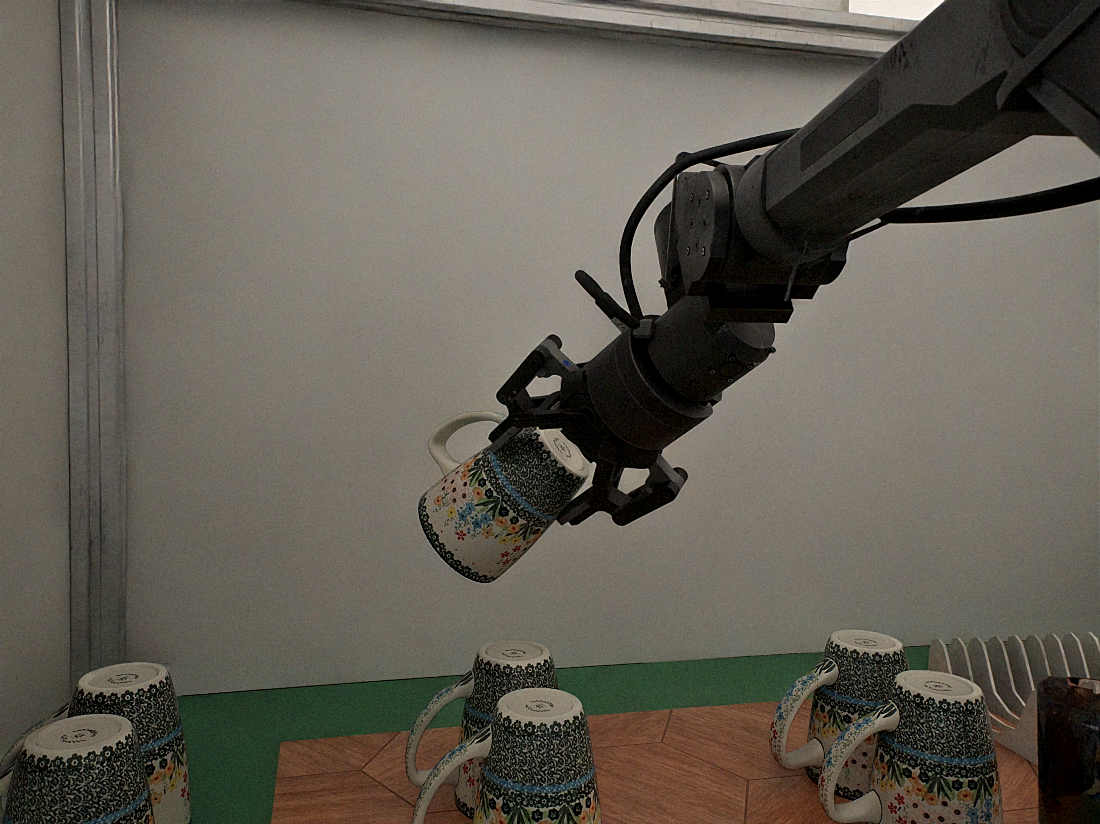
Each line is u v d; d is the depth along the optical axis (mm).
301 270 899
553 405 611
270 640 916
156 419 876
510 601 975
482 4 886
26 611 713
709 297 472
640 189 980
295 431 908
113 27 832
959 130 258
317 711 864
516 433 624
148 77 855
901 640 1098
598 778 737
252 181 883
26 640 714
